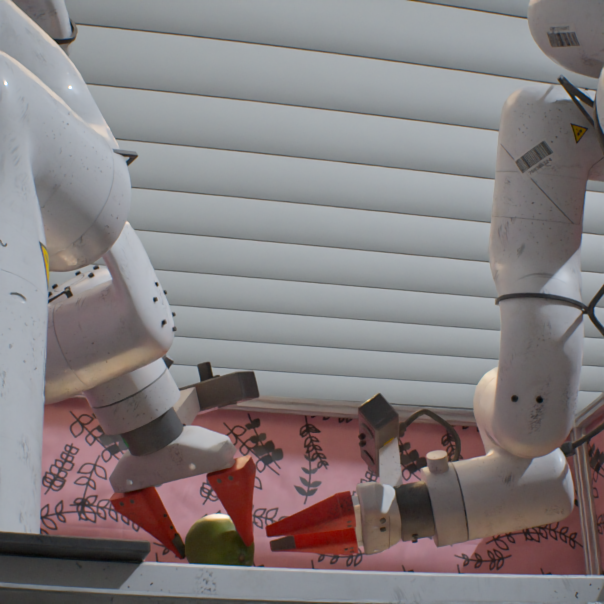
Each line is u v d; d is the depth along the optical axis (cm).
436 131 326.9
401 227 359.9
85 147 78.4
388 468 122.9
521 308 114.2
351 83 299.6
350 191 335.1
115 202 81.0
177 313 400.0
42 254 71.7
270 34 273.4
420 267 380.1
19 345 67.6
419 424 206.6
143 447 115.5
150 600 60.3
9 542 57.5
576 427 211.7
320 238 351.3
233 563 118.5
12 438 65.1
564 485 118.9
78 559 59.6
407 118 299.2
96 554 59.2
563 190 116.8
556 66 289.6
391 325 417.2
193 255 362.6
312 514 117.9
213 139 307.4
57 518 183.8
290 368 424.1
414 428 206.0
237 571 61.4
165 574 60.4
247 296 384.4
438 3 262.4
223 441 115.9
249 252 368.1
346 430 202.6
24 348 67.8
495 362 444.7
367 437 123.8
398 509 118.9
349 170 339.8
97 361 103.9
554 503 119.0
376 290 397.8
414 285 376.6
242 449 196.5
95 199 79.4
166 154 327.9
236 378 120.8
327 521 117.0
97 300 103.9
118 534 185.3
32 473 66.0
